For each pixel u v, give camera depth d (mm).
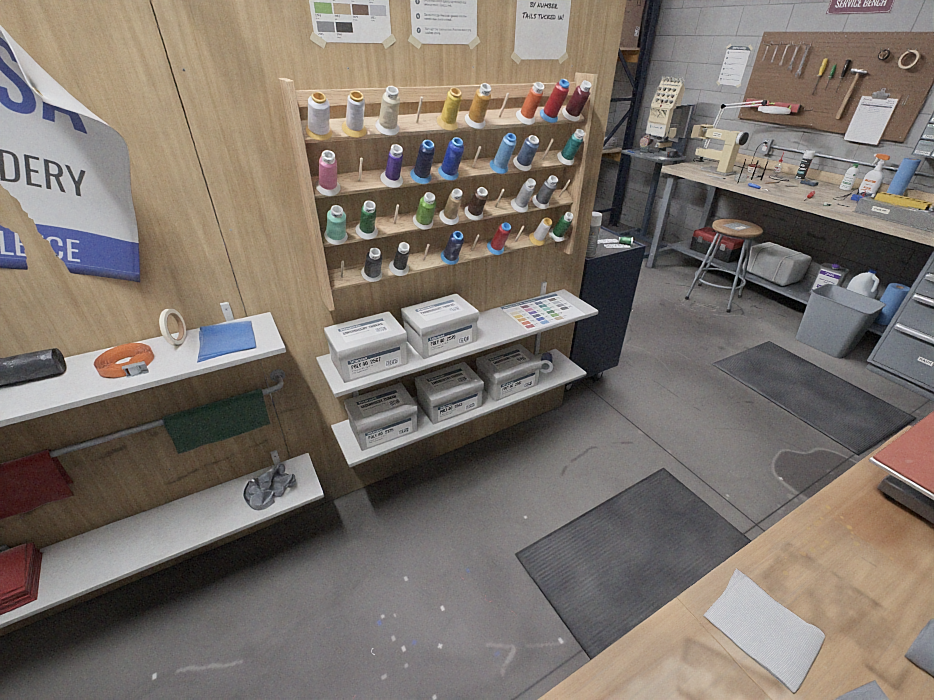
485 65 1476
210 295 1399
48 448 1381
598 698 804
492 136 1611
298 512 2031
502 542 1950
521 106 1610
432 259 1666
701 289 3985
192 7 1067
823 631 902
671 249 4347
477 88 1485
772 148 3792
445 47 1388
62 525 1520
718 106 4077
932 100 2917
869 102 3158
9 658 1559
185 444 1503
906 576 999
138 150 1145
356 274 1546
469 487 2185
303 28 1191
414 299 1784
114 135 1018
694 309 3684
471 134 1568
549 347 2350
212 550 1897
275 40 1174
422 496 2138
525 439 2454
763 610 927
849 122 3289
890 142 3146
